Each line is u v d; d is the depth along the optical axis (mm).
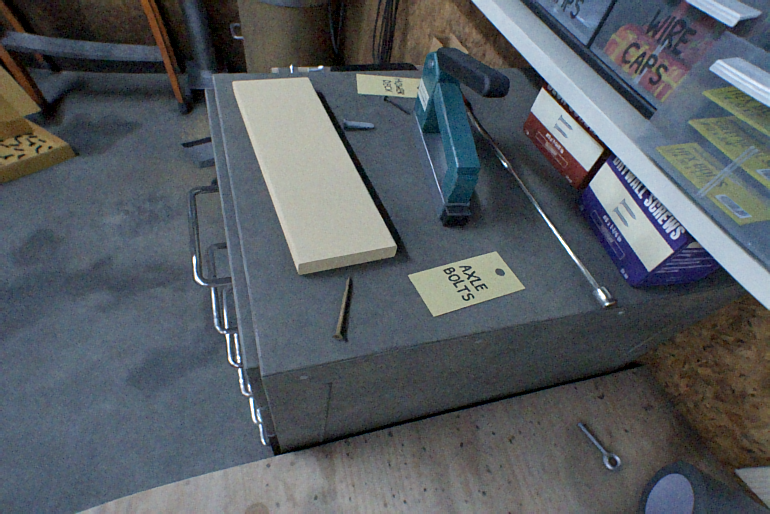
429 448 576
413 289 393
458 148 411
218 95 534
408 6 1299
